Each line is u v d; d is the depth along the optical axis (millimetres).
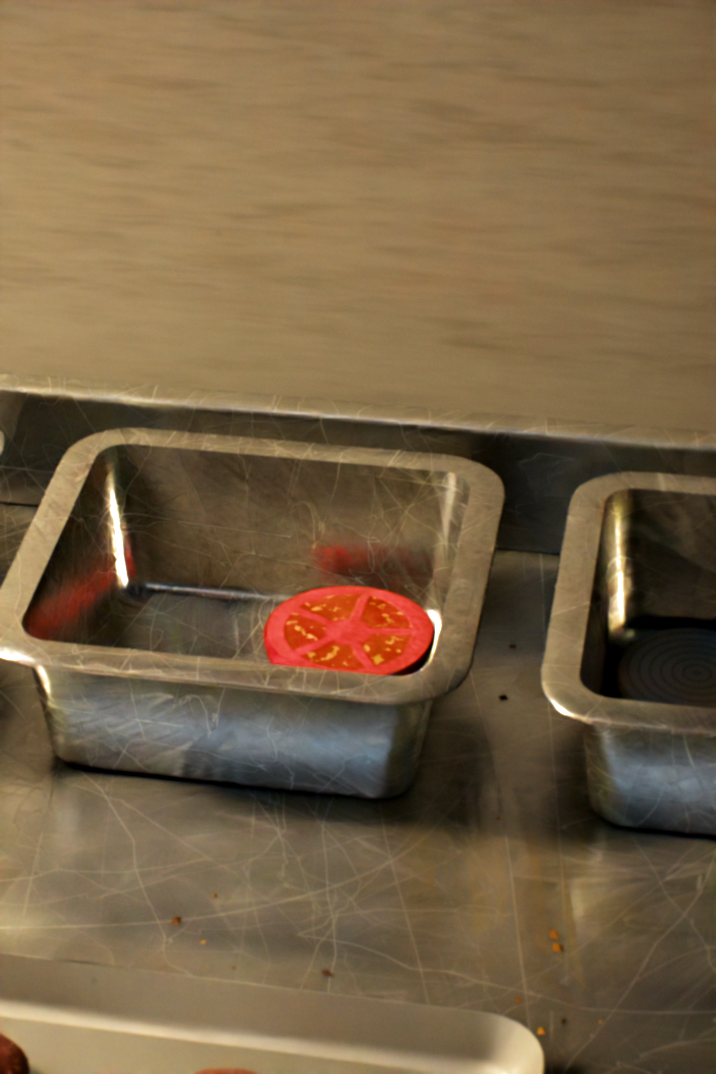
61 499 1023
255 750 959
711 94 1000
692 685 1002
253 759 962
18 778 982
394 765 952
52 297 1107
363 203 1054
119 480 1062
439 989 883
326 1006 856
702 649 1022
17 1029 870
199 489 1059
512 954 897
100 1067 855
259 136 1047
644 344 1064
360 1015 854
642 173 1023
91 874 936
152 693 951
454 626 947
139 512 1069
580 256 1048
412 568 1056
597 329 1064
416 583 1058
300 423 1086
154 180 1067
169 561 1076
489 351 1079
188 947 903
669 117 1009
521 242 1050
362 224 1059
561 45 1001
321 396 1107
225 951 901
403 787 963
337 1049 857
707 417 1076
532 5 995
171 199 1070
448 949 899
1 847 949
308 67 1027
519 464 1076
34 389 1105
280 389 1109
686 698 996
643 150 1018
